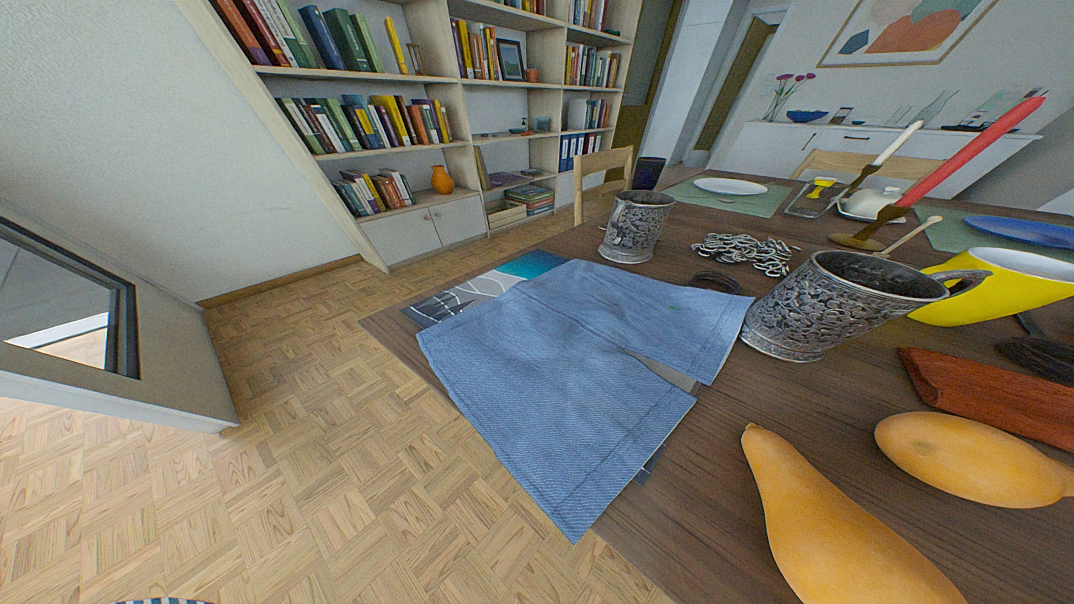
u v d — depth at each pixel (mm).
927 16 1721
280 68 856
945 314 311
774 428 223
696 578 152
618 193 404
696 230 561
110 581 579
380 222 1366
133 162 934
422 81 1175
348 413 891
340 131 1078
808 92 2218
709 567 156
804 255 476
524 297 351
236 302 1356
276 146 1155
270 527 654
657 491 186
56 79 768
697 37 3095
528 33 1582
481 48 1247
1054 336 317
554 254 461
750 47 3531
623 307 342
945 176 404
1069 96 1631
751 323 292
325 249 1531
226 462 768
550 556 620
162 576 586
